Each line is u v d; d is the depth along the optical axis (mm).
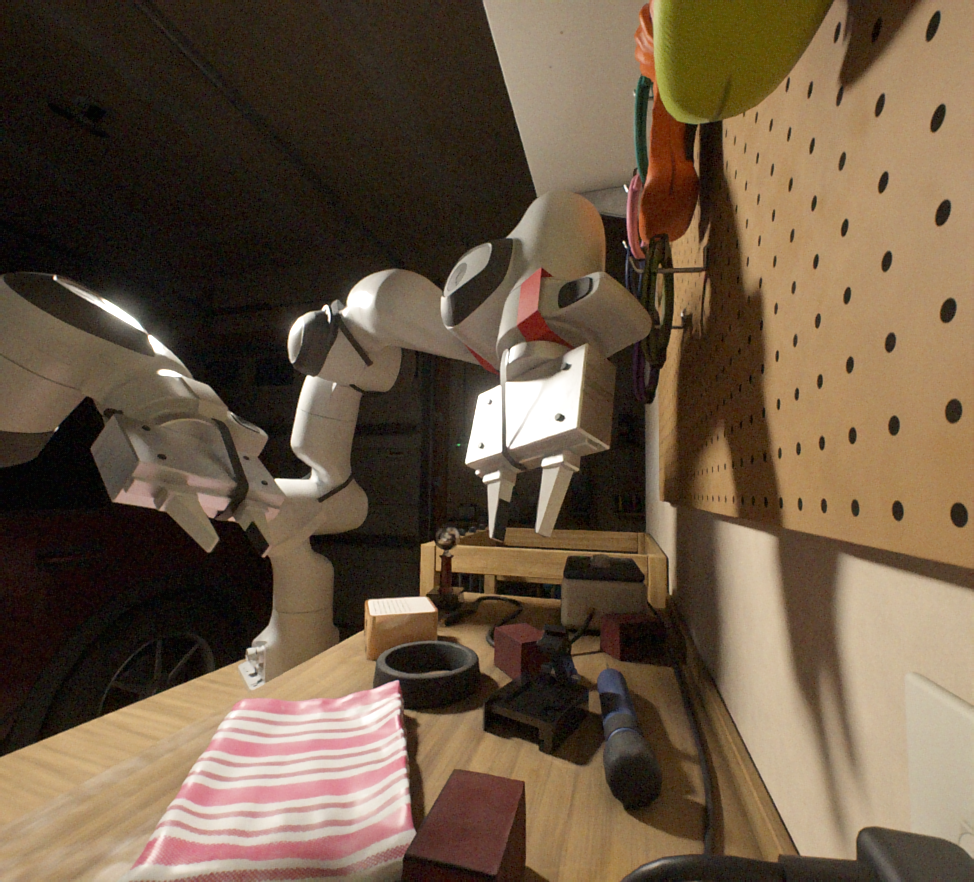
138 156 2857
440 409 3714
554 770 388
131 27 2051
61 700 1418
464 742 429
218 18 2005
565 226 401
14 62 2231
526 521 3268
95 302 403
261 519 388
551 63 691
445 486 3655
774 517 243
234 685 858
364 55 2165
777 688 305
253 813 314
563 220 404
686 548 720
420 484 3657
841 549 216
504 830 251
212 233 3717
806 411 201
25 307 359
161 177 3049
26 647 1300
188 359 4392
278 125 2594
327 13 1976
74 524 1444
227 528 1999
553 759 404
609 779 344
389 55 2163
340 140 2698
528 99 755
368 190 3148
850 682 208
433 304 633
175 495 337
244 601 2068
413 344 649
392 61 2193
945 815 139
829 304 179
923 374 124
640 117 545
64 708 1416
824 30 183
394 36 2072
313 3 1936
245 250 3976
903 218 132
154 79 2312
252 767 366
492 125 2569
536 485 3498
